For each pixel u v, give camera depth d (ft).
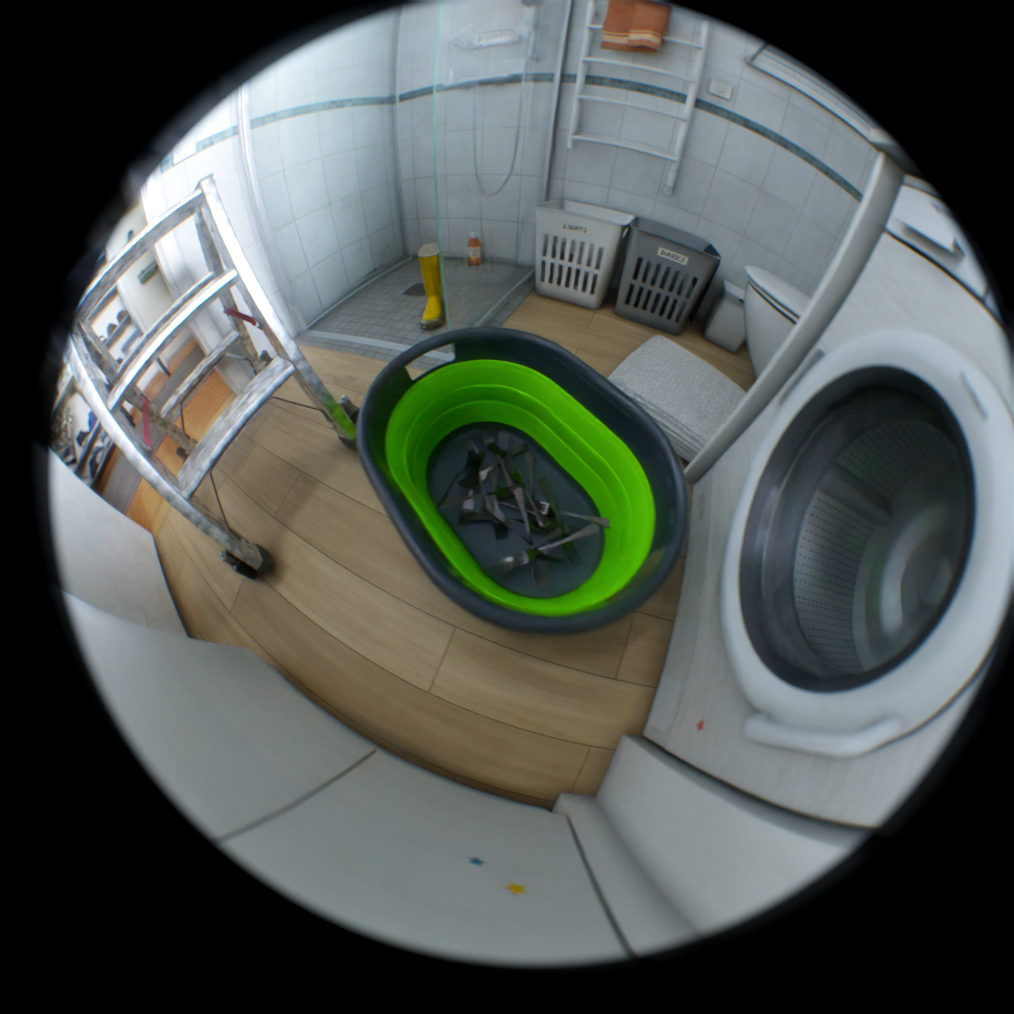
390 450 1.613
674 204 2.657
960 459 0.186
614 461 1.824
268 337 1.389
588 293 3.485
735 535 1.251
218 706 0.467
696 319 4.004
